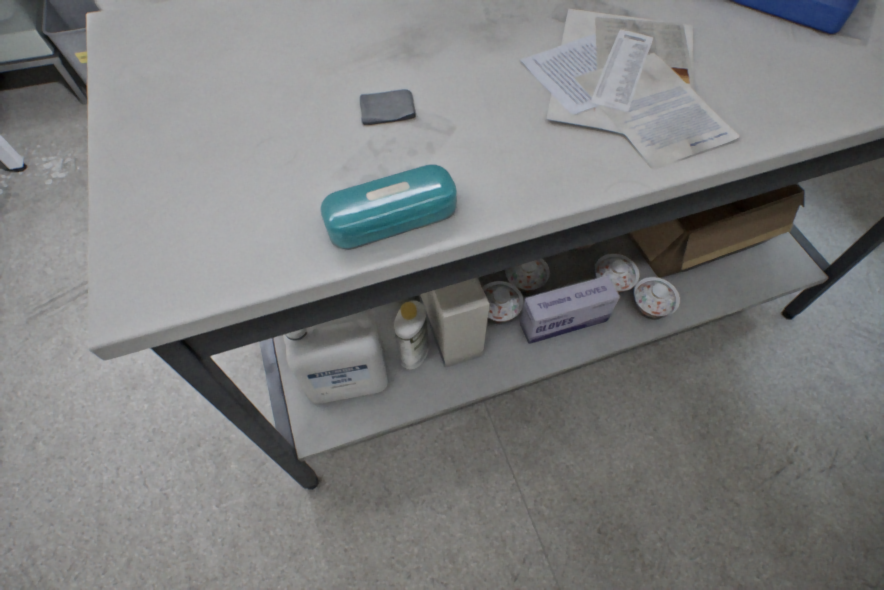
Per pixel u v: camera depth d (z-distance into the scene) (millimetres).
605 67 817
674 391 1506
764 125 760
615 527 1315
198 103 768
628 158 721
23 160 1939
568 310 1240
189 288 603
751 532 1313
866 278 1718
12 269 1690
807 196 1902
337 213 607
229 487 1352
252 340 720
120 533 1292
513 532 1306
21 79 2174
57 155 1956
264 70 810
